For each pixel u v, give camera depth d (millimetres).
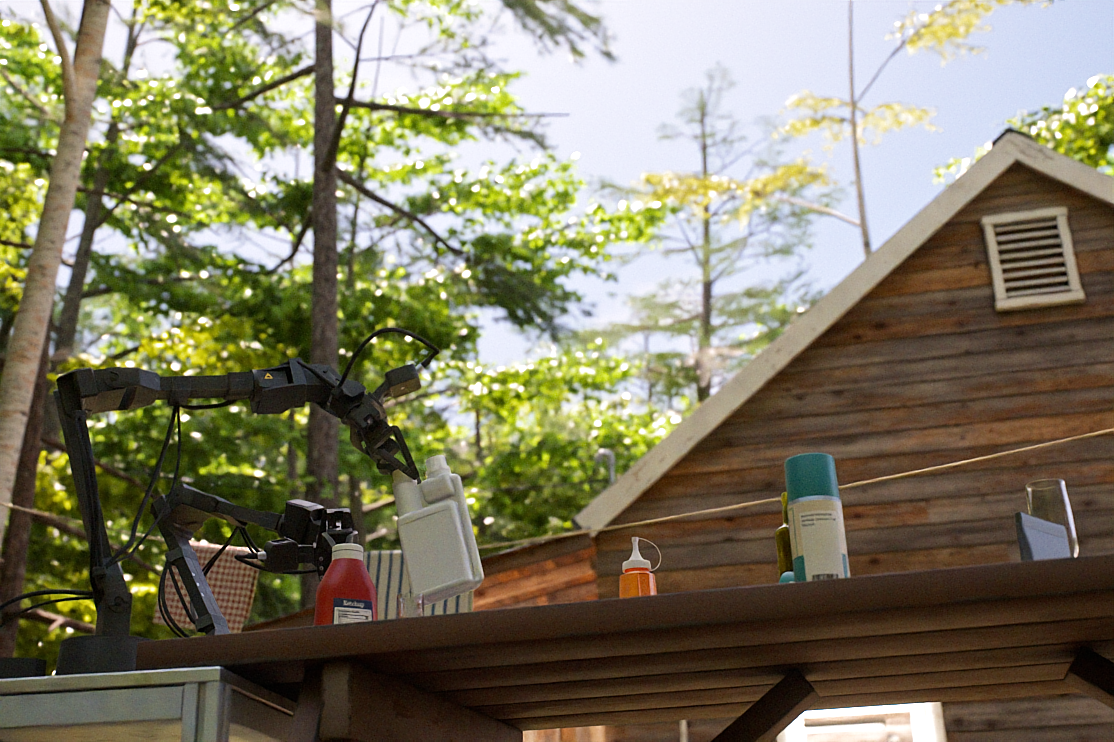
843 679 1820
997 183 9198
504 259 22414
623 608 1478
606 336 35684
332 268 17466
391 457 1934
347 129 23738
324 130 18124
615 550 8819
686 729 8306
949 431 8645
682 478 8900
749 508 8729
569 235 21237
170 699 1489
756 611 1440
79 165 11168
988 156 9129
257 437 34824
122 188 23733
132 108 18298
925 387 8783
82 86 11347
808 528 1647
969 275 9000
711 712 2067
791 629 1486
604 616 1481
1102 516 8257
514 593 9295
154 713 1485
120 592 1751
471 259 20421
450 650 1533
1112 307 8716
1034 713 7926
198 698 1488
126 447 15865
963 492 8480
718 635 1504
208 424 16273
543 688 1803
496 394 22648
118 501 15512
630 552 8791
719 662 1663
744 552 8633
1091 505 8290
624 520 8873
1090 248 8890
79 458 1823
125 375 1858
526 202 24407
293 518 2228
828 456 1687
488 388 22925
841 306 8954
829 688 1885
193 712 1478
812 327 8942
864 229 20172
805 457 1681
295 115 23567
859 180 20422
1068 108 17261
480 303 23002
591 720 2105
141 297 20720
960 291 8975
